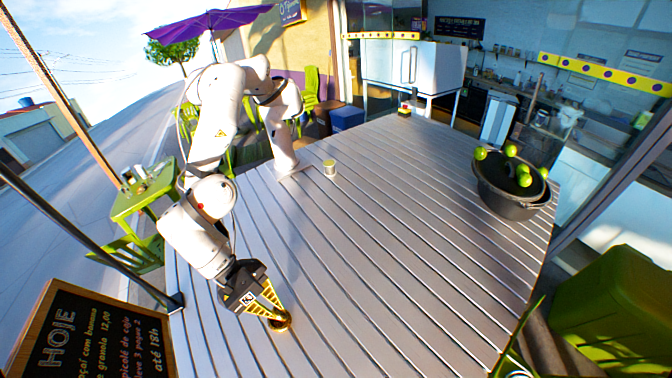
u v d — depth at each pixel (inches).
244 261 13.87
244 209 29.15
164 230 9.34
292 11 99.00
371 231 24.63
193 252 10.35
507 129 78.56
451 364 12.08
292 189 31.86
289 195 31.54
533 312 36.59
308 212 27.88
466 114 128.28
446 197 28.02
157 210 82.90
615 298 18.39
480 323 14.21
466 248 20.96
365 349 14.52
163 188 49.55
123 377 18.87
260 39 167.30
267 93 22.17
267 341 15.21
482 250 20.49
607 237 36.32
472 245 21.11
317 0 82.77
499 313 14.40
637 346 14.57
